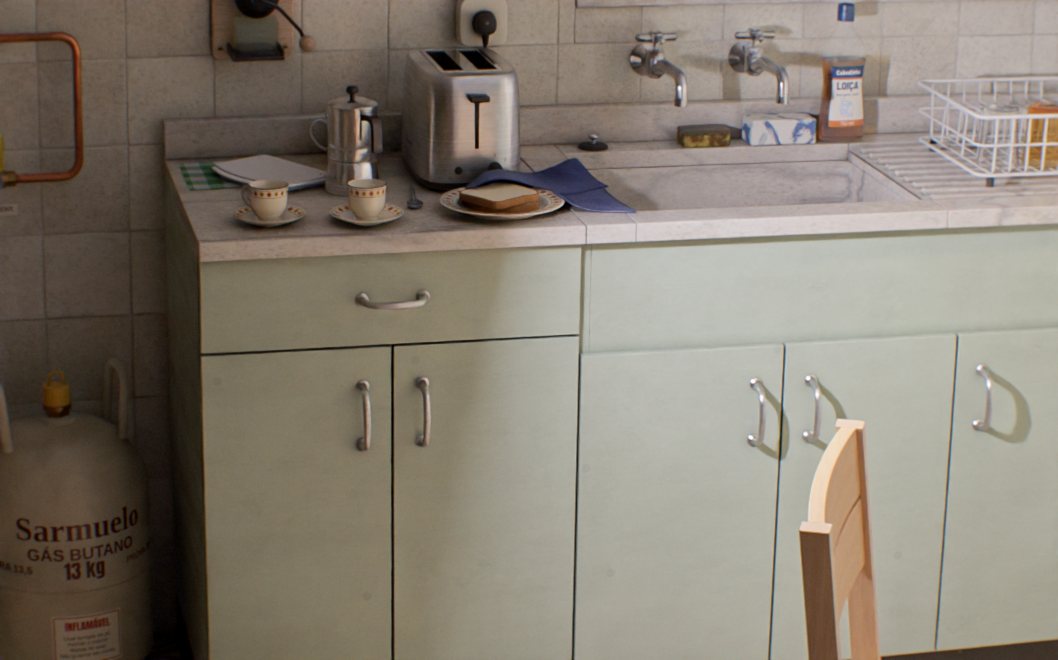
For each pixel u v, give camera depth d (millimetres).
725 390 4218
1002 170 4373
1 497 4259
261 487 4082
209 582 4108
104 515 4277
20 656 4327
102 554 4293
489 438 4147
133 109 4423
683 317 4184
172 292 4406
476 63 4397
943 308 4287
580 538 4235
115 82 4402
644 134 4613
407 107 4346
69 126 4405
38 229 4444
